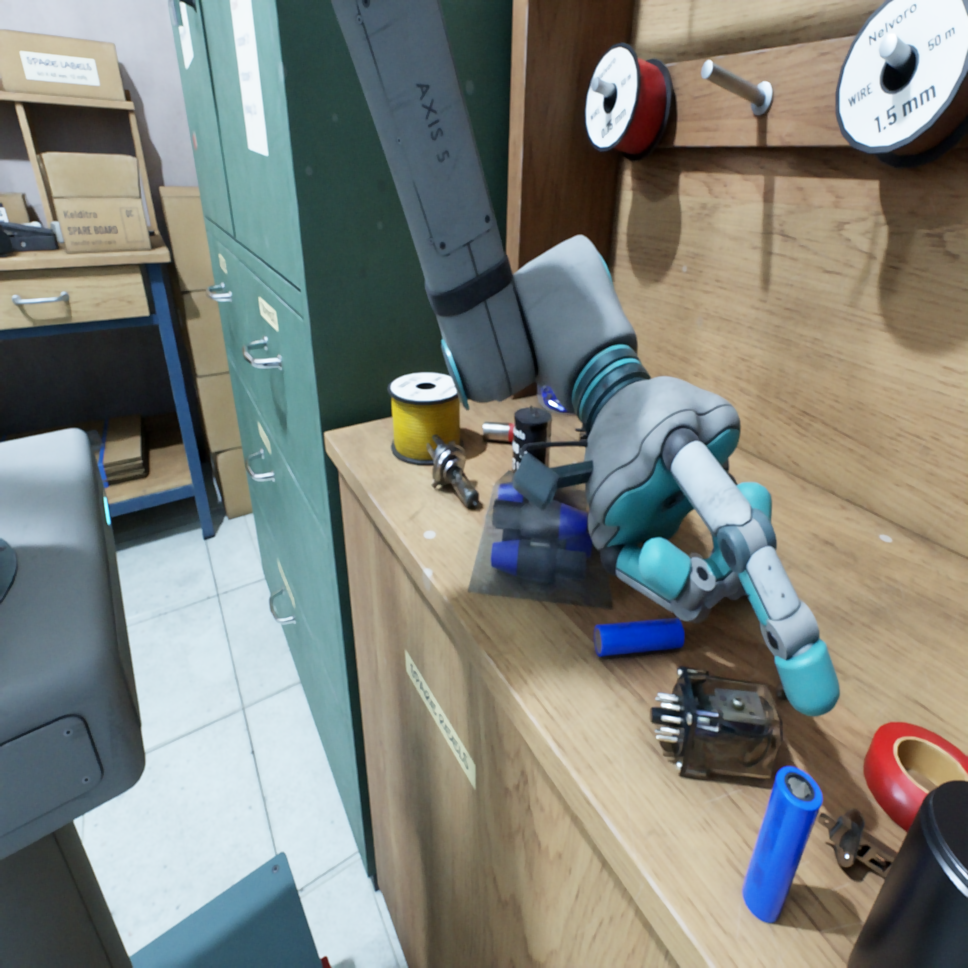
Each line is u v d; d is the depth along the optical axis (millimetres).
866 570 482
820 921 253
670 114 663
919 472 522
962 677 381
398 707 662
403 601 566
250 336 1086
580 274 415
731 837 283
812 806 223
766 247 610
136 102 2106
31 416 2232
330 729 1130
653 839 281
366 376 721
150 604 1769
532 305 414
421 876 720
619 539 372
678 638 383
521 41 640
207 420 2023
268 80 610
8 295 1518
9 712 251
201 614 1739
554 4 639
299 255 634
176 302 2186
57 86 1839
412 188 356
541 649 389
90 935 398
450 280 386
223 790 1262
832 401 579
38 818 273
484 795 468
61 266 1547
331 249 643
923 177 479
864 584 465
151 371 2424
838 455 584
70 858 382
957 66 380
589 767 314
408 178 353
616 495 334
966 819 193
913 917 196
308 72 572
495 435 666
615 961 330
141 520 2167
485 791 464
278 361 846
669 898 259
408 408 598
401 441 620
